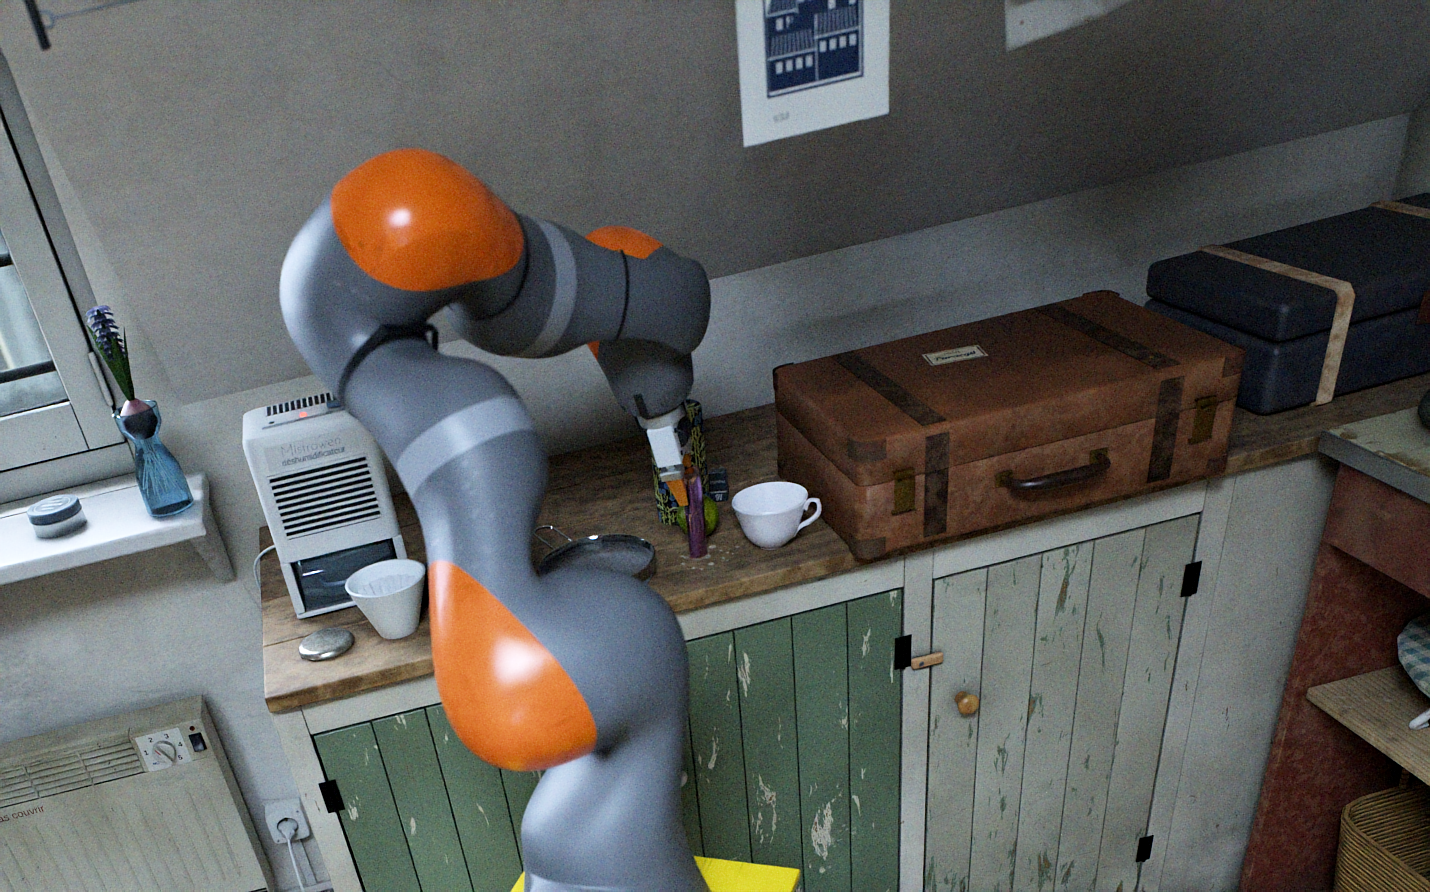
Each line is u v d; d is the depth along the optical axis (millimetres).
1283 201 2054
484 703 1110
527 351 1320
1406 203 1848
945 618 1734
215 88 1388
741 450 1952
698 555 1679
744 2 1160
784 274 1976
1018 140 1825
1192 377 1527
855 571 1664
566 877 1259
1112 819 2024
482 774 1746
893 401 1591
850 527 1605
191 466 1983
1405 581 1562
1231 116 1899
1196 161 1987
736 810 1868
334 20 1344
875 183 1836
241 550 2079
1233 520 1728
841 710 1795
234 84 1390
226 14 1305
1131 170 1965
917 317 2056
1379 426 1594
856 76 1215
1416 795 1936
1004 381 1582
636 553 1721
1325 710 1817
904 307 2042
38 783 2125
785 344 2042
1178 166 1987
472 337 1296
